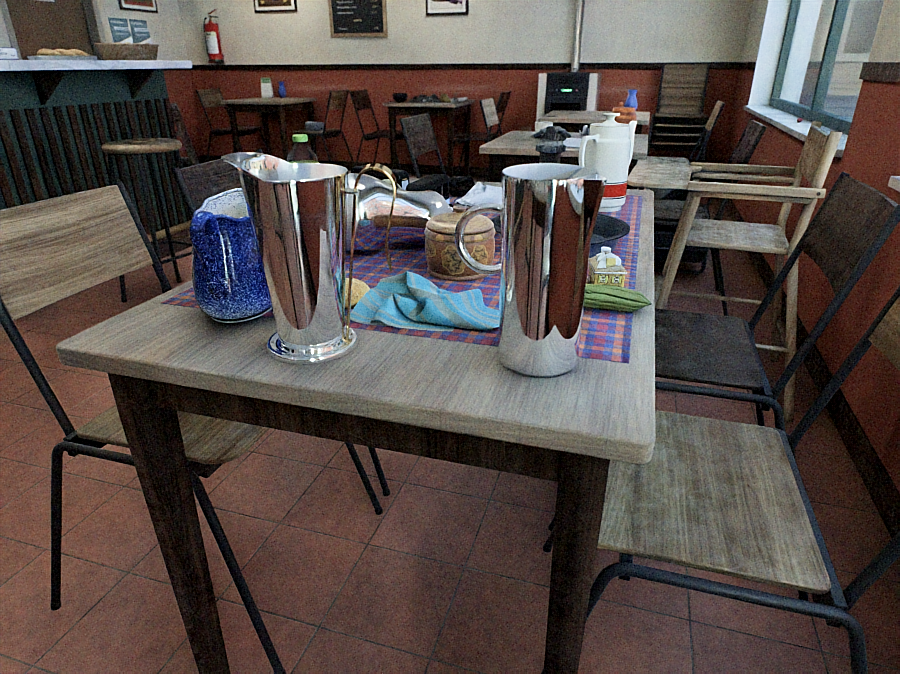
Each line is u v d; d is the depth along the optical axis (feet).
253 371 2.310
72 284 3.902
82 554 4.750
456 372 2.294
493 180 8.707
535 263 2.051
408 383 2.217
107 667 3.858
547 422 1.972
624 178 4.633
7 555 4.744
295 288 2.258
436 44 19.023
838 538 4.866
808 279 8.037
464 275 3.227
